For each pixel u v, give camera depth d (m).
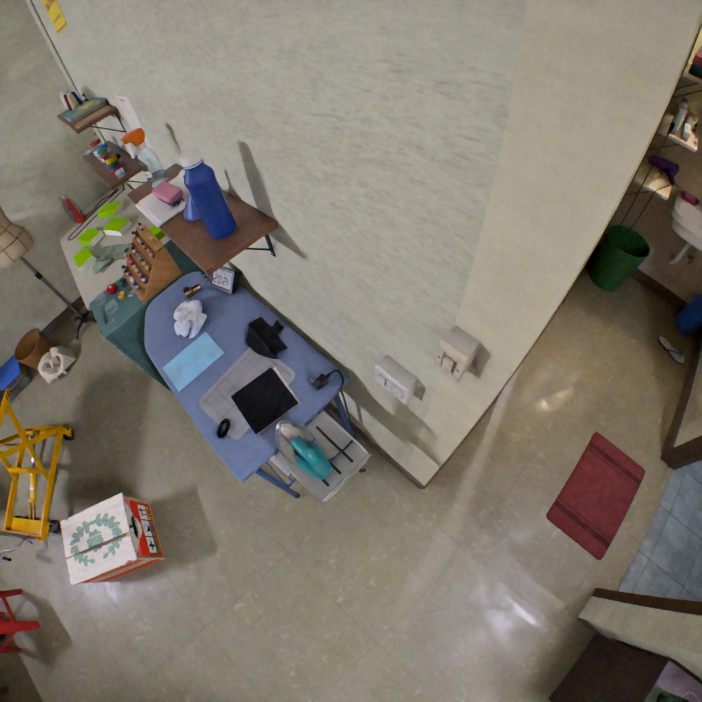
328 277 0.747
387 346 0.768
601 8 0.130
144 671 1.191
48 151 1.693
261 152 0.573
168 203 0.820
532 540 1.414
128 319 1.370
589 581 1.258
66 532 1.353
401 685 1.139
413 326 0.620
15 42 1.109
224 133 0.617
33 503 1.592
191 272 1.435
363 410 1.371
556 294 0.333
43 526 1.483
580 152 0.216
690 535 1.240
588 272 2.227
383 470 1.688
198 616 1.356
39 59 1.283
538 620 1.211
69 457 1.851
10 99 1.302
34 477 1.654
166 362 1.193
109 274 1.593
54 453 1.717
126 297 1.435
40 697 1.033
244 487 1.700
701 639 0.536
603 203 0.230
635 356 1.839
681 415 1.515
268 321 1.240
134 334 1.442
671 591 1.123
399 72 0.279
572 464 1.573
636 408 1.668
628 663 0.808
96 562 1.276
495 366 0.510
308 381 1.098
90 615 1.336
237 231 0.730
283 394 1.076
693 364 1.687
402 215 0.436
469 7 0.188
